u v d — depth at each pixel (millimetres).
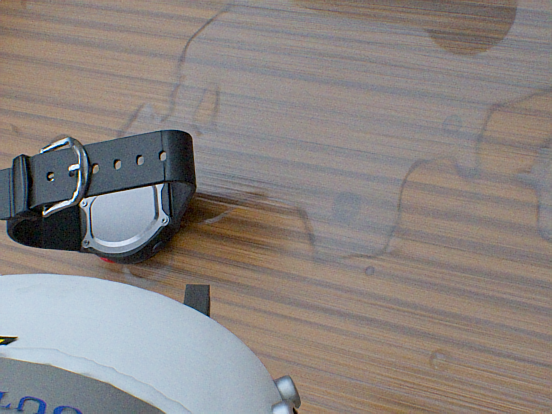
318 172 294
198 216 305
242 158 304
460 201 278
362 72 297
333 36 302
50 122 331
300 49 305
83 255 316
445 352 270
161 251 306
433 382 269
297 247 291
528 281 266
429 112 287
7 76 342
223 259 299
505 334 265
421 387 270
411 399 270
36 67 338
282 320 288
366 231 285
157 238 301
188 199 288
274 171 299
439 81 288
